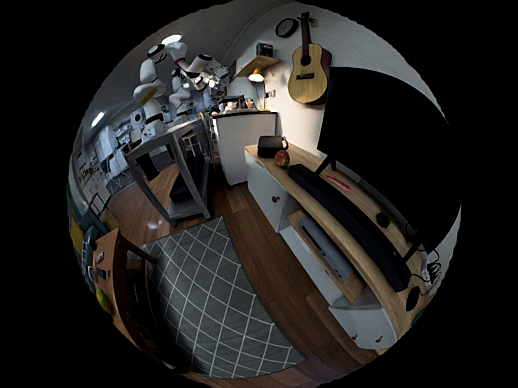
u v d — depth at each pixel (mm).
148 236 671
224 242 734
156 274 458
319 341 218
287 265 630
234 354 169
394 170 198
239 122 786
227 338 261
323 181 355
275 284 542
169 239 693
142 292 243
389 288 107
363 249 221
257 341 264
